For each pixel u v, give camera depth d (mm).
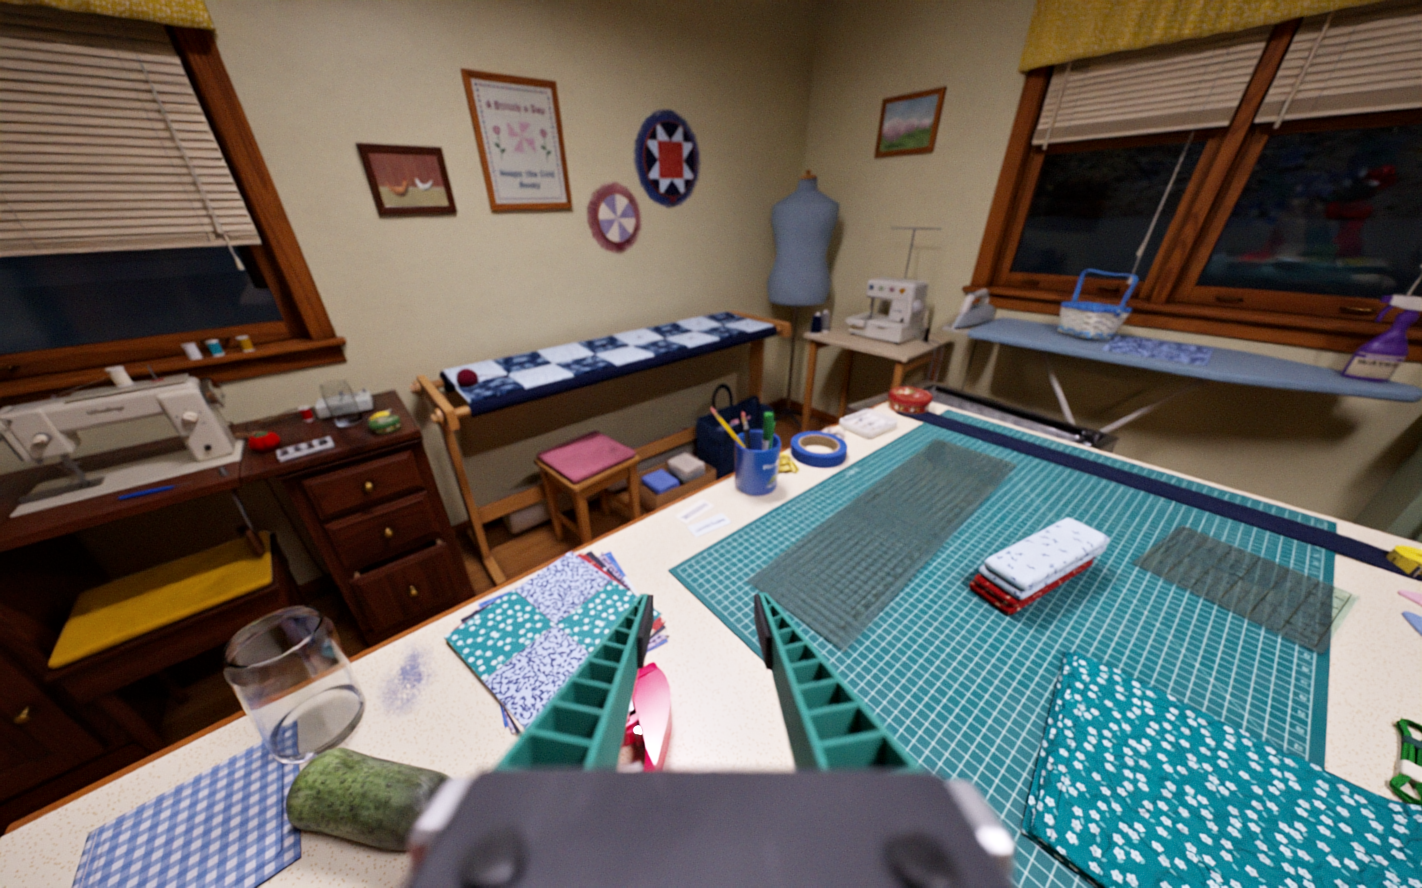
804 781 58
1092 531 625
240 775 433
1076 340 1747
